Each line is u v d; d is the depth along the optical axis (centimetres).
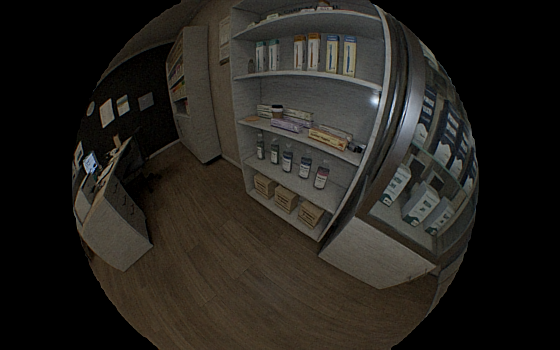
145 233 75.5
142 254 67.4
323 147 51.1
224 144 164.3
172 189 137.7
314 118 68.2
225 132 146.4
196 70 90.6
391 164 25.9
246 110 80.4
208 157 168.4
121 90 68.1
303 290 68.0
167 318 32.1
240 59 53.6
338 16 12.9
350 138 52.8
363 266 53.2
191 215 112.2
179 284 60.8
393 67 23.4
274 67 50.5
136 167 102.5
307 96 62.5
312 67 39.2
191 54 72.1
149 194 128.4
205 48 77.8
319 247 92.9
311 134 54.7
